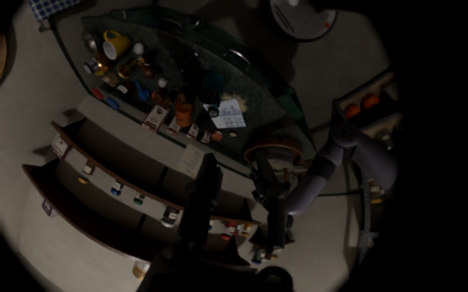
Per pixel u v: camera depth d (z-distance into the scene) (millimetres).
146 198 558
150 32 286
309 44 412
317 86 626
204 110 581
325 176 132
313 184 148
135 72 503
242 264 369
